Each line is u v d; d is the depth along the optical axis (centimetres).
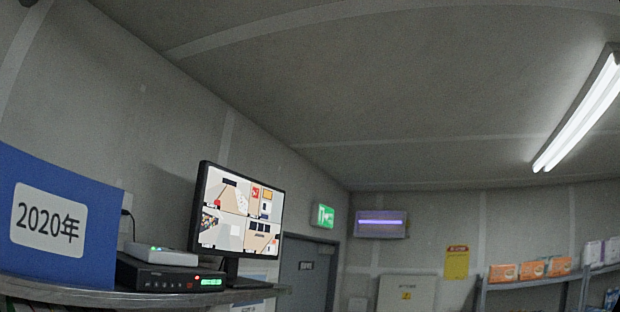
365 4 66.7
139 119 86.4
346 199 266.9
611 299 123.3
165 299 56.4
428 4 62.7
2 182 28.4
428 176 205.5
